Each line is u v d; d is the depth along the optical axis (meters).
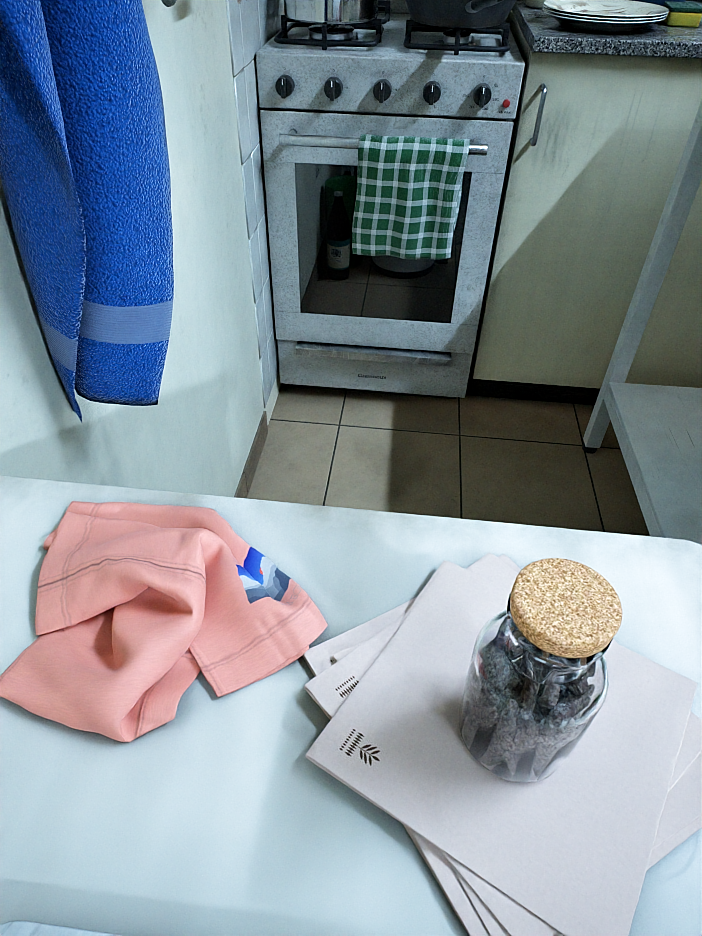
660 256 1.324
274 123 1.351
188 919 0.295
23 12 0.398
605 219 1.437
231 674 0.384
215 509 0.487
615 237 1.461
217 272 1.183
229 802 0.333
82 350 0.608
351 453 1.685
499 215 1.483
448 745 0.345
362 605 0.424
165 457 1.001
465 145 1.280
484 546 0.463
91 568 0.410
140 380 0.649
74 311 0.563
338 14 1.262
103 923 0.294
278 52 1.273
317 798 0.335
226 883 0.306
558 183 1.397
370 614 0.419
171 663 0.375
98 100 0.480
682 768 0.340
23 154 0.491
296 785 0.340
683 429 1.410
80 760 0.348
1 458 0.585
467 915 0.293
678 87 1.252
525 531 0.475
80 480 0.736
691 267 1.488
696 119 1.174
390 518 0.482
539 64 1.253
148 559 0.408
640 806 0.323
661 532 1.194
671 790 0.333
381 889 0.305
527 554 0.458
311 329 1.682
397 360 1.688
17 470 0.611
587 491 1.592
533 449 1.707
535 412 1.826
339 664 0.381
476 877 0.301
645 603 0.429
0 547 0.456
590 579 0.275
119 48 0.470
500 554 0.458
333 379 1.795
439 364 1.682
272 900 0.301
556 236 1.475
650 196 1.393
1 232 0.556
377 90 1.273
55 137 0.472
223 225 1.194
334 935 0.292
